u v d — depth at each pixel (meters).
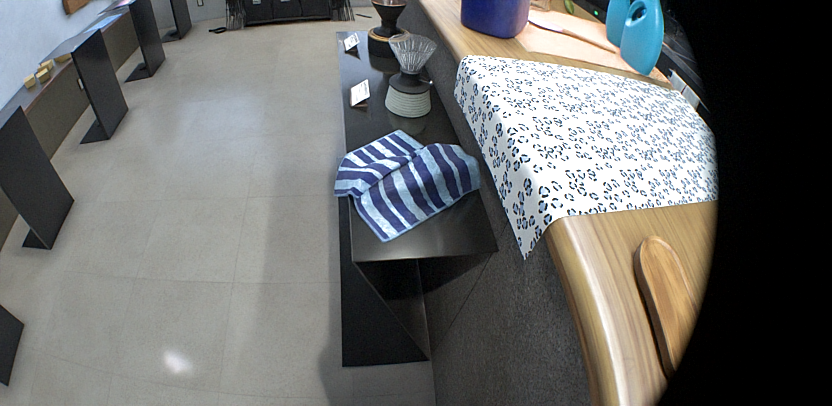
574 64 0.616
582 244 0.318
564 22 0.815
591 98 0.518
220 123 2.160
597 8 1.790
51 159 2.114
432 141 0.864
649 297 0.243
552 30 0.737
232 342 1.226
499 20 0.650
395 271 0.963
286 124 2.096
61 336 1.209
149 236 1.587
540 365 0.431
